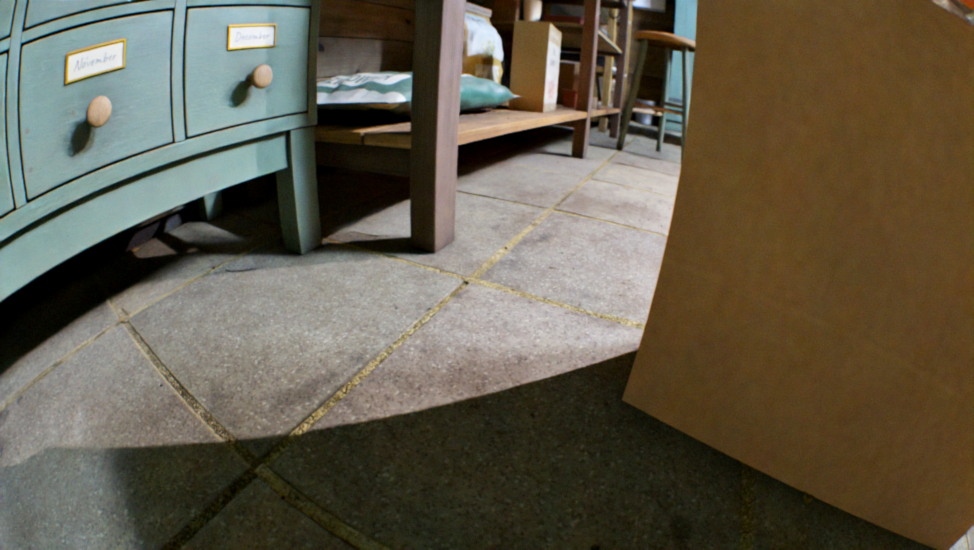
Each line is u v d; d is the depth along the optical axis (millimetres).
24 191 153
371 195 850
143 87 257
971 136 87
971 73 69
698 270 265
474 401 339
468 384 358
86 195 231
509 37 1847
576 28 1236
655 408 322
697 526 222
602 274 574
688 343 285
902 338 160
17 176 140
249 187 752
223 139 382
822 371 211
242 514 204
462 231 685
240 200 778
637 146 1906
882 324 172
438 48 463
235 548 178
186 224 670
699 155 238
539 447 297
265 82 381
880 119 142
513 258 603
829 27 144
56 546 91
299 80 458
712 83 214
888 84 129
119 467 194
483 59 1129
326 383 340
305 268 532
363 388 341
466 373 371
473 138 618
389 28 1083
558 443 301
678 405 305
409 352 392
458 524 231
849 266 185
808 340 216
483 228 703
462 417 322
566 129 2226
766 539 199
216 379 318
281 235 636
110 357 302
